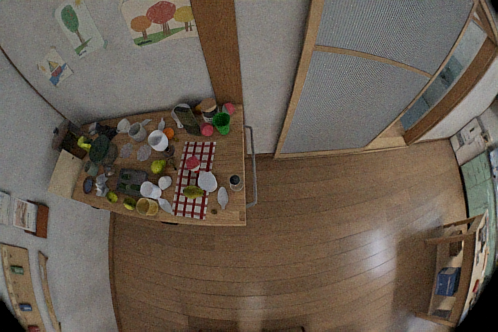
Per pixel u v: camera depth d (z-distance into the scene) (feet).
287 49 1.966
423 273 2.023
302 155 5.119
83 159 2.680
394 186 4.264
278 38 1.819
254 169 2.696
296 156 5.176
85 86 2.141
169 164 2.500
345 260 3.444
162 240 4.205
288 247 3.941
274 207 4.561
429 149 4.627
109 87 2.318
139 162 2.552
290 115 3.157
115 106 2.814
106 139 2.416
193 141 2.671
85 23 1.131
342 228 3.973
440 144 4.594
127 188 2.263
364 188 4.461
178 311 2.964
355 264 3.295
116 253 3.859
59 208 2.296
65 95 2.173
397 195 4.076
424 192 3.813
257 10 1.479
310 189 4.707
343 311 2.478
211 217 2.079
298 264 3.645
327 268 3.433
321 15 1.351
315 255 3.708
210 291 3.394
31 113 1.620
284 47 1.940
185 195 2.047
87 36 1.317
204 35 1.731
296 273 3.511
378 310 2.019
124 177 2.311
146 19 1.416
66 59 1.477
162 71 2.222
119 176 2.350
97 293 2.269
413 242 2.983
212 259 3.915
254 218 4.455
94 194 2.276
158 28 1.569
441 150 4.424
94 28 1.264
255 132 3.994
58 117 2.583
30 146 1.618
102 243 3.563
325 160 5.107
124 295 3.027
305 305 2.904
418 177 4.169
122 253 3.886
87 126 3.168
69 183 2.187
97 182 2.347
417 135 4.217
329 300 2.840
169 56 1.995
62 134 2.019
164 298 3.185
